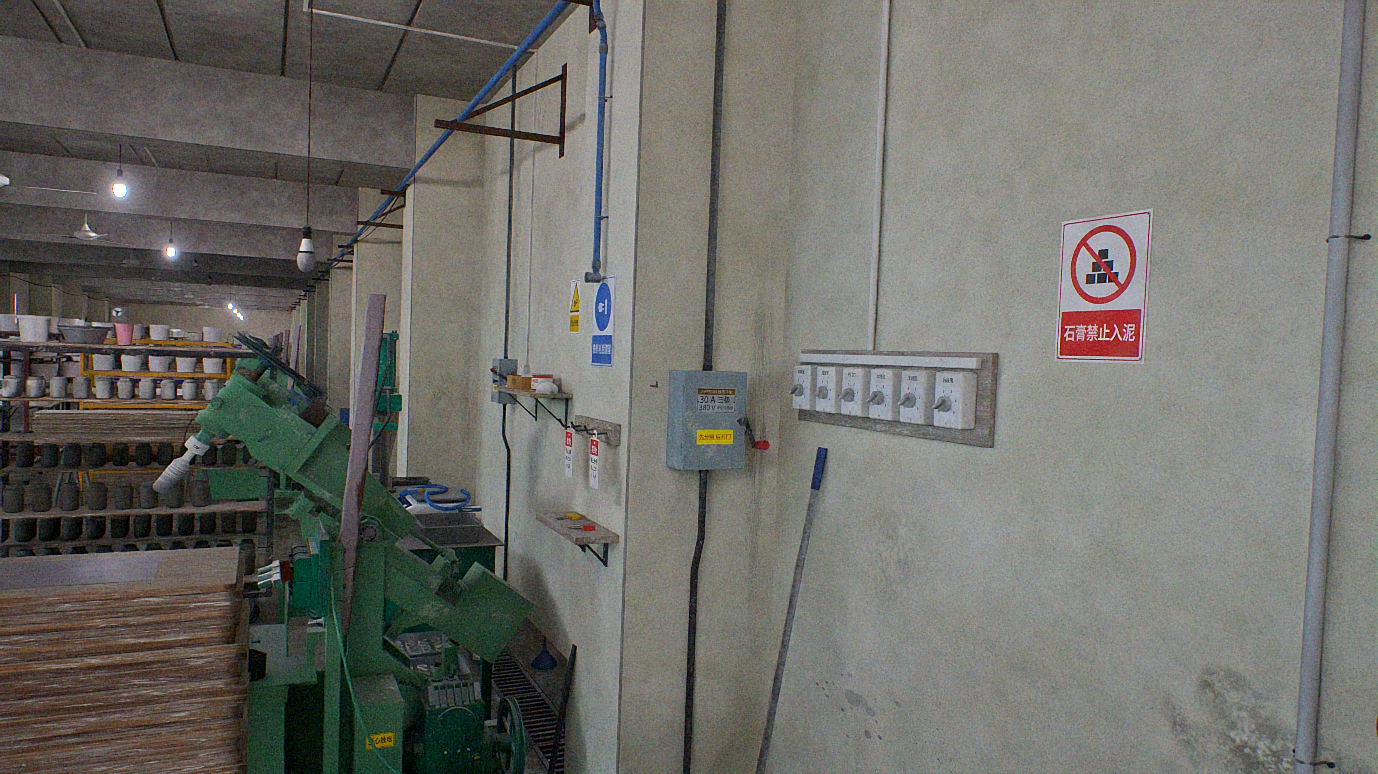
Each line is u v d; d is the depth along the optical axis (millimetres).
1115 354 1646
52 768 1431
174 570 1591
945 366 2008
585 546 2822
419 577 2872
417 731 2720
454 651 3012
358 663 2750
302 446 2708
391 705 2526
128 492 4676
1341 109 1274
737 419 2526
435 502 3858
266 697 2454
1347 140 1269
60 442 6442
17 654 1407
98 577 1521
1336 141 1281
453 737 2650
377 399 4176
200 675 1519
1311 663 1300
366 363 2565
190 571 1589
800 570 2460
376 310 2569
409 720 2790
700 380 2472
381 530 2795
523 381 4721
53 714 1431
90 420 6514
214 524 5078
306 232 3986
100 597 1447
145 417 6666
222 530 5081
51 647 1425
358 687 2625
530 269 5274
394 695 2576
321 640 2619
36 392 4459
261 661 2497
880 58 2265
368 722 2506
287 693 2476
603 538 2540
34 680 1419
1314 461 1301
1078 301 1722
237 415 2629
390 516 2877
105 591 1450
